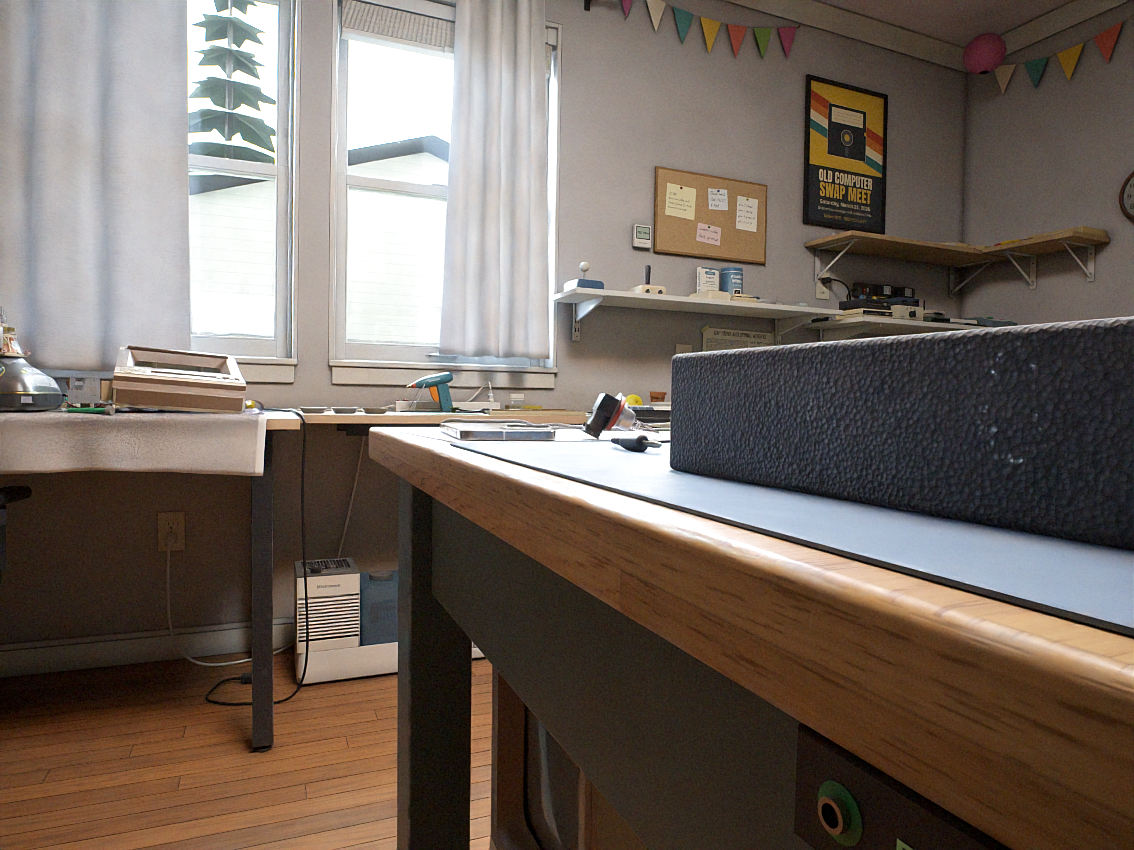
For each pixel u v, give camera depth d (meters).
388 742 1.602
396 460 0.555
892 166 3.137
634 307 2.618
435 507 0.629
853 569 0.137
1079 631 0.100
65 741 1.564
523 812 0.654
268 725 1.543
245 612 2.154
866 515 0.190
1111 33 2.711
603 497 0.231
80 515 1.974
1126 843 0.084
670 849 0.265
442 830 0.658
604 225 2.586
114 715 1.699
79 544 1.975
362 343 2.365
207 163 2.160
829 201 2.990
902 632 0.115
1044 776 0.094
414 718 0.643
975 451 0.179
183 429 1.403
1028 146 3.036
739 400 0.263
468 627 0.528
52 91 1.816
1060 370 0.160
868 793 0.124
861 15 2.957
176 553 2.074
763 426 0.251
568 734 0.355
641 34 2.618
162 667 2.006
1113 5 2.707
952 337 0.185
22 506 1.918
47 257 1.825
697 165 2.734
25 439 1.297
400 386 2.316
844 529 0.169
